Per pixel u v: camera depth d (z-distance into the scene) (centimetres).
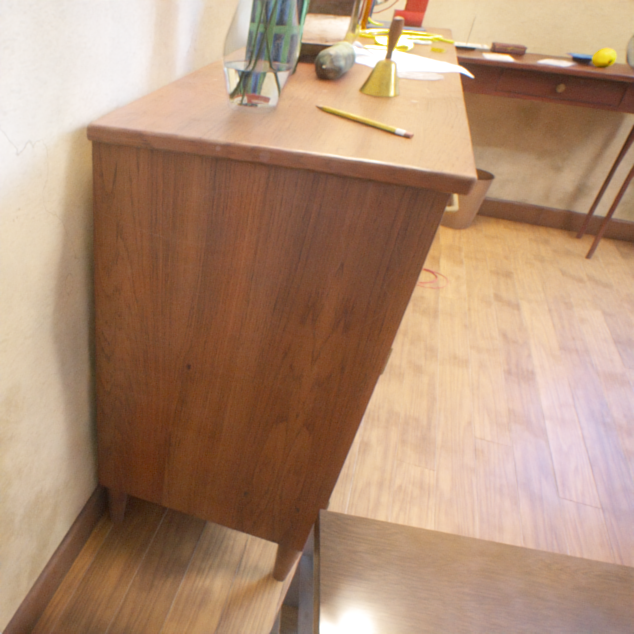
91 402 112.1
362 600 72.3
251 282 80.5
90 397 110.8
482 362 187.8
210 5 109.2
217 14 114.4
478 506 139.8
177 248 81.9
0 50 57.3
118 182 79.2
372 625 69.6
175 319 89.7
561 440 158.7
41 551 110.2
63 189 77.8
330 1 113.6
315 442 93.5
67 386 98.9
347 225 70.3
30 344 82.0
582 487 144.9
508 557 77.4
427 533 80.5
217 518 115.7
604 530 134.1
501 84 227.5
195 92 90.0
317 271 75.5
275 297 80.4
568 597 72.5
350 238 71.1
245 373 90.6
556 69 212.9
